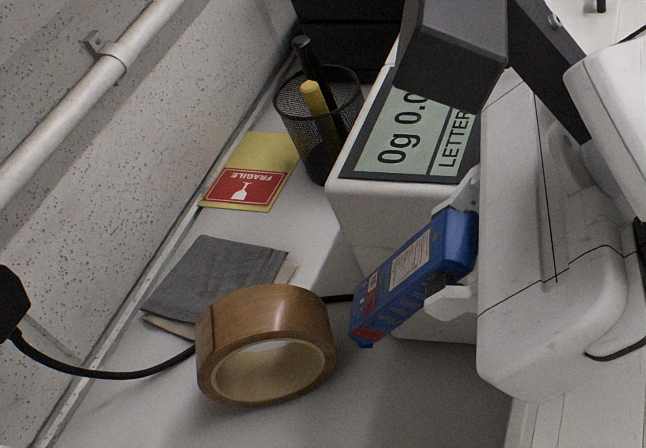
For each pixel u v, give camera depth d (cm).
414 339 61.5
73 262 58.7
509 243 32.5
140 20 62.5
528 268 30.8
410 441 55.3
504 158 36.6
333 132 68.7
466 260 36.1
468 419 56.4
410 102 51.5
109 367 60.8
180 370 60.3
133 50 60.8
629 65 25.2
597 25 56.3
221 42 76.5
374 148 48.3
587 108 24.7
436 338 59.9
